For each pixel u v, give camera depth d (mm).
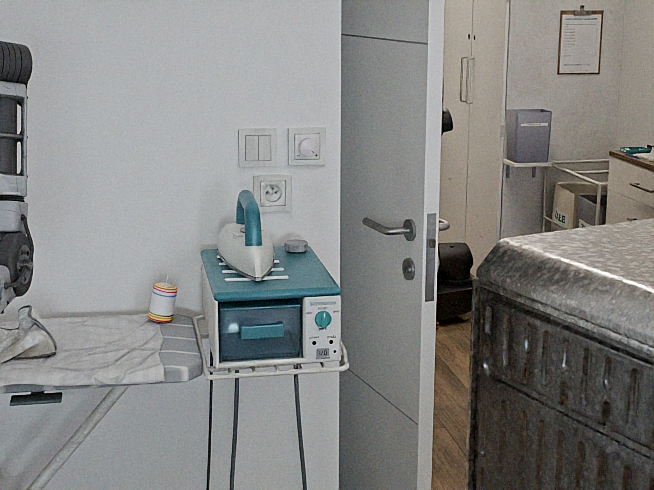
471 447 2753
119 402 2371
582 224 5113
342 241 2903
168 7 2192
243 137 2274
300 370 1984
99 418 2117
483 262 2620
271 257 2093
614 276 2307
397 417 2678
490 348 2619
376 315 2740
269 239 2141
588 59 5372
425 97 2390
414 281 2522
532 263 2499
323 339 1992
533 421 2502
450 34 6157
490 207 5600
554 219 5424
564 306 2348
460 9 5957
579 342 2329
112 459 2399
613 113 5475
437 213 2461
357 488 2962
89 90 2202
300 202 2340
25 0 2138
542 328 2435
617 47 5396
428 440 2591
